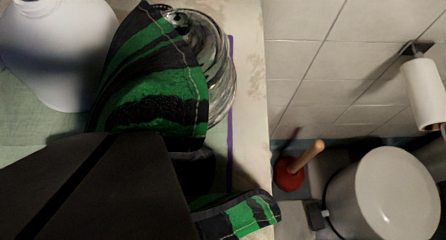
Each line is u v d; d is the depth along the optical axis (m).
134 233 0.069
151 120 0.126
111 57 0.204
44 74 0.242
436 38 0.533
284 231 0.992
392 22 0.485
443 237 1.043
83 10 0.252
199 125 0.136
